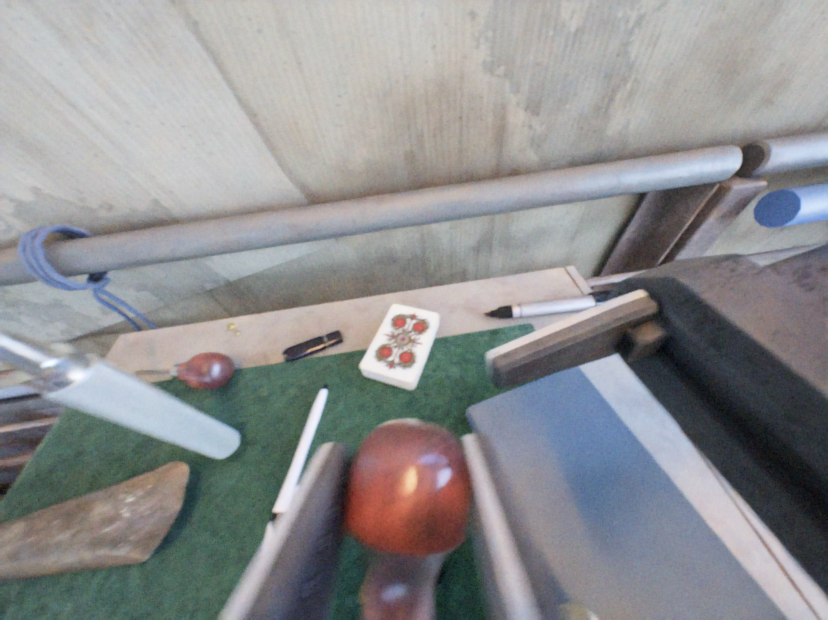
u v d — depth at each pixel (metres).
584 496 0.192
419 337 0.293
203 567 0.200
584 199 0.348
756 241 0.546
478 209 0.335
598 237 0.483
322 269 0.454
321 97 0.287
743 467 0.089
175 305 0.471
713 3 0.273
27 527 0.197
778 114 0.363
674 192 0.413
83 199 0.322
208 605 0.188
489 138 0.338
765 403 0.076
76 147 0.284
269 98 0.282
